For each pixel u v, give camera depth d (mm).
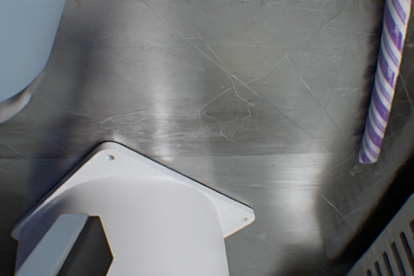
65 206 256
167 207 252
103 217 241
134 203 247
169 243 236
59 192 266
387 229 330
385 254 329
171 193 260
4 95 124
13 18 102
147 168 257
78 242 64
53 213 262
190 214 258
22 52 116
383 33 197
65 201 259
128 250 227
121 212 242
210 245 256
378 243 342
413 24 201
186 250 239
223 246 277
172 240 238
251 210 309
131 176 259
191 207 263
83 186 259
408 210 302
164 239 236
